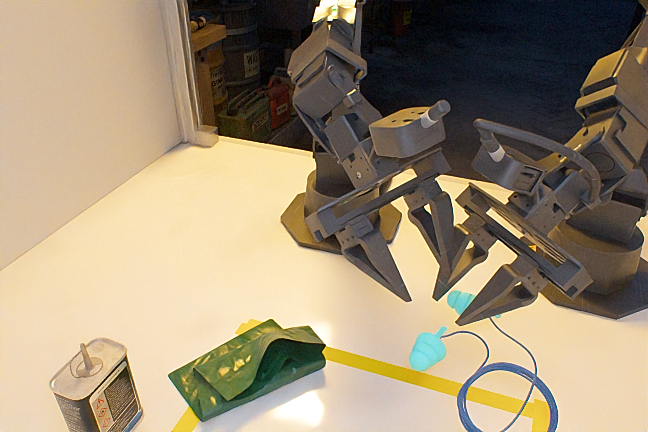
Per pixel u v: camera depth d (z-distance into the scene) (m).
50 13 0.821
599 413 0.616
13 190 0.821
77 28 0.876
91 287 0.796
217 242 0.895
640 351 0.697
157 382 0.649
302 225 0.923
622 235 0.760
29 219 0.861
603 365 0.677
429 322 0.739
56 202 0.907
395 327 0.731
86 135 0.942
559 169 0.515
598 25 5.802
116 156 1.027
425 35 5.396
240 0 3.026
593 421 0.607
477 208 0.538
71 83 0.887
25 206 0.848
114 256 0.860
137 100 1.052
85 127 0.936
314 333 0.685
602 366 0.675
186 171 1.105
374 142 0.429
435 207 0.493
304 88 0.500
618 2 6.846
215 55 2.667
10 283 0.803
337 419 0.607
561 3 6.769
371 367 0.671
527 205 0.483
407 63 4.603
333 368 0.670
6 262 0.835
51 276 0.817
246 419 0.606
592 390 0.644
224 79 2.811
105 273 0.824
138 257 0.859
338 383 0.650
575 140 0.503
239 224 0.941
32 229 0.871
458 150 3.169
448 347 0.701
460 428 0.599
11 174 0.812
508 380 0.656
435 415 0.613
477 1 6.838
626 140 0.489
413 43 5.141
